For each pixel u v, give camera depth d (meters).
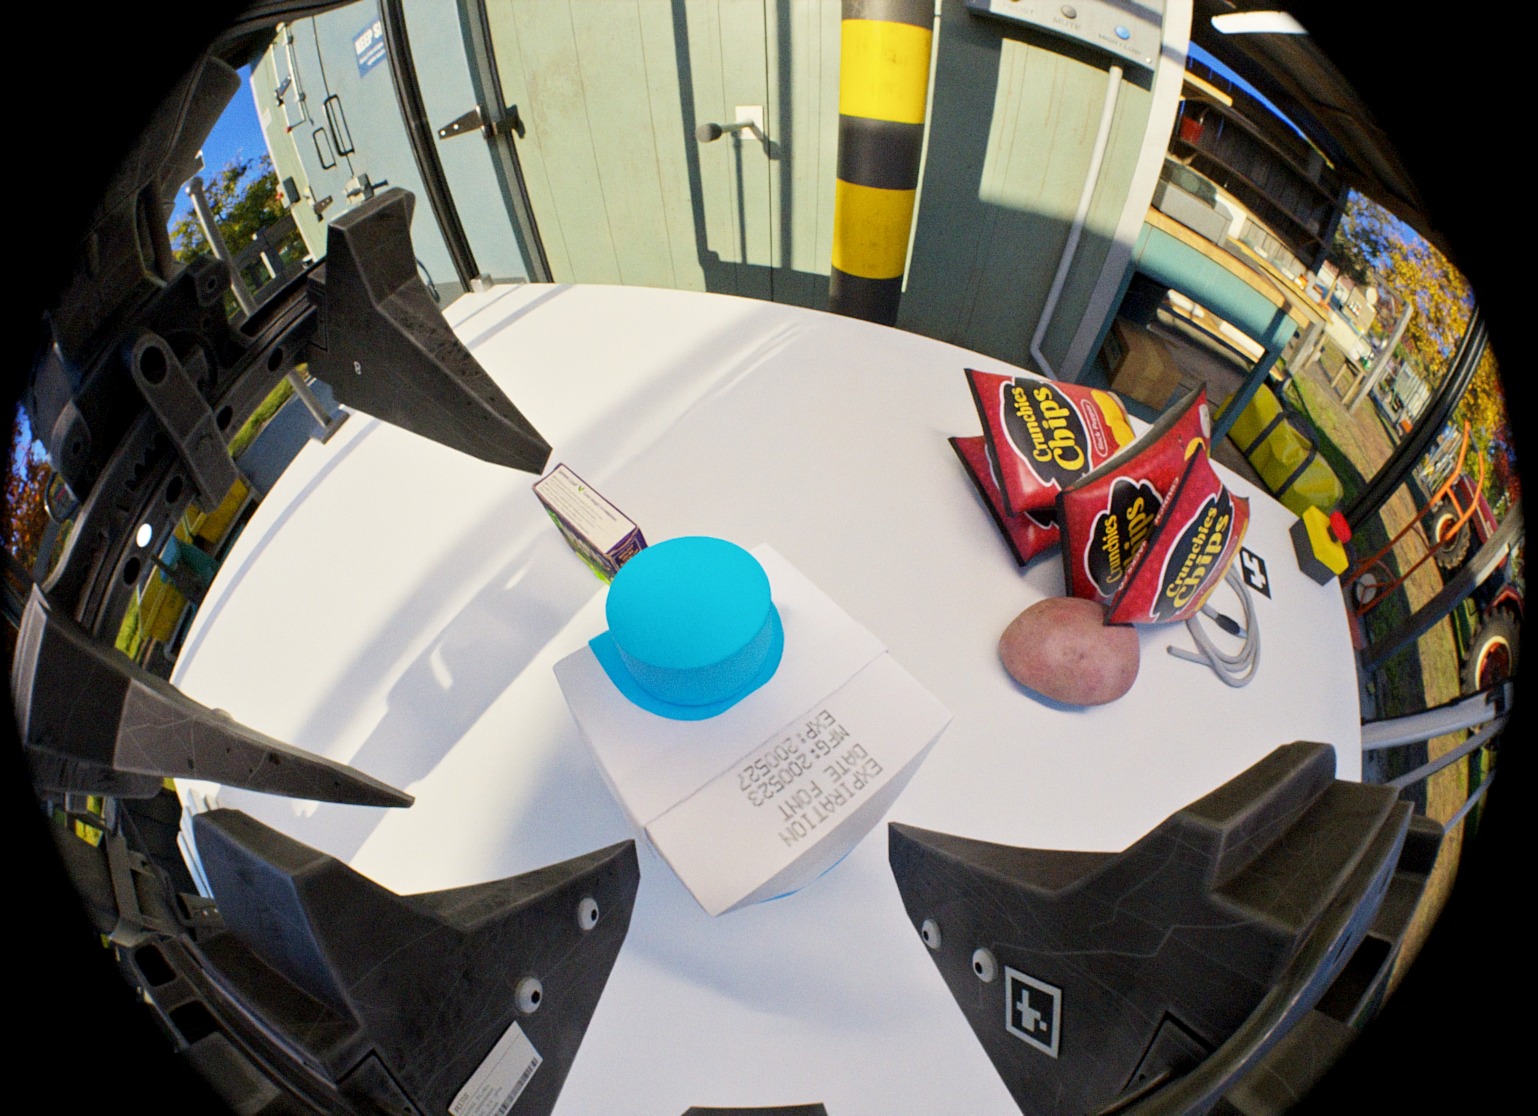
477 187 0.881
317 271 0.060
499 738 0.263
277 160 0.737
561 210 0.999
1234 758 0.220
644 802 0.070
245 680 0.270
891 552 0.327
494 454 0.098
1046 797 0.233
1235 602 0.289
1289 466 1.138
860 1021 0.172
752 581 0.083
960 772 0.247
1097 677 0.222
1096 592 0.265
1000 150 0.557
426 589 0.322
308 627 0.303
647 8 0.451
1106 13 0.175
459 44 0.449
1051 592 0.306
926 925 0.063
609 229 1.025
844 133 0.415
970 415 0.403
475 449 0.098
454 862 0.217
